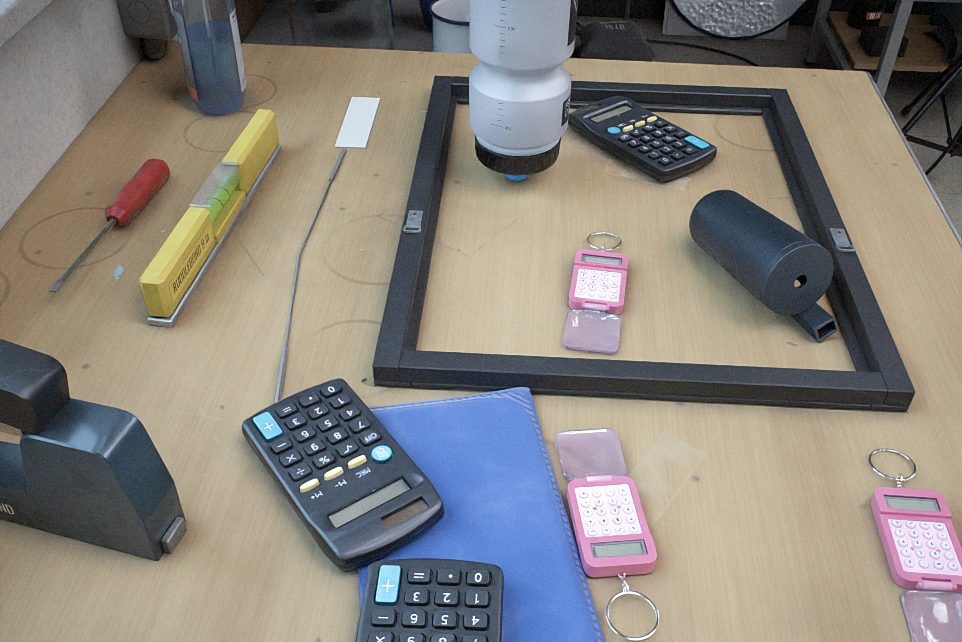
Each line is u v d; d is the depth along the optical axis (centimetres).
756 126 82.7
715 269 66.5
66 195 72.6
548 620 44.5
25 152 71.9
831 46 278.5
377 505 48.0
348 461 50.2
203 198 72.6
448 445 52.9
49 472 44.7
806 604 45.7
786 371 55.8
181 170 75.7
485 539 48.0
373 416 52.7
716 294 64.3
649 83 88.9
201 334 60.3
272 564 47.0
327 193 73.4
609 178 75.7
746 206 63.4
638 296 64.0
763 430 54.6
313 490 48.8
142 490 44.9
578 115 80.0
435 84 84.2
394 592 43.8
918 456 53.2
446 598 43.5
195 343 59.7
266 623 44.5
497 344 60.0
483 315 62.2
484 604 43.2
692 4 314.5
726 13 314.9
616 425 54.7
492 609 43.2
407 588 44.1
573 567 46.8
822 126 82.9
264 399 55.9
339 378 55.2
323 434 51.8
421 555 47.2
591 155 78.4
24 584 45.9
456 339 60.3
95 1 81.7
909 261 67.6
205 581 46.2
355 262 66.5
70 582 46.1
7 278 64.5
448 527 48.6
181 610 45.0
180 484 50.9
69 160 76.6
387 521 47.2
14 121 70.2
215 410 55.2
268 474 51.5
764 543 48.5
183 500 50.0
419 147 75.6
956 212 238.7
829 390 55.0
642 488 51.1
